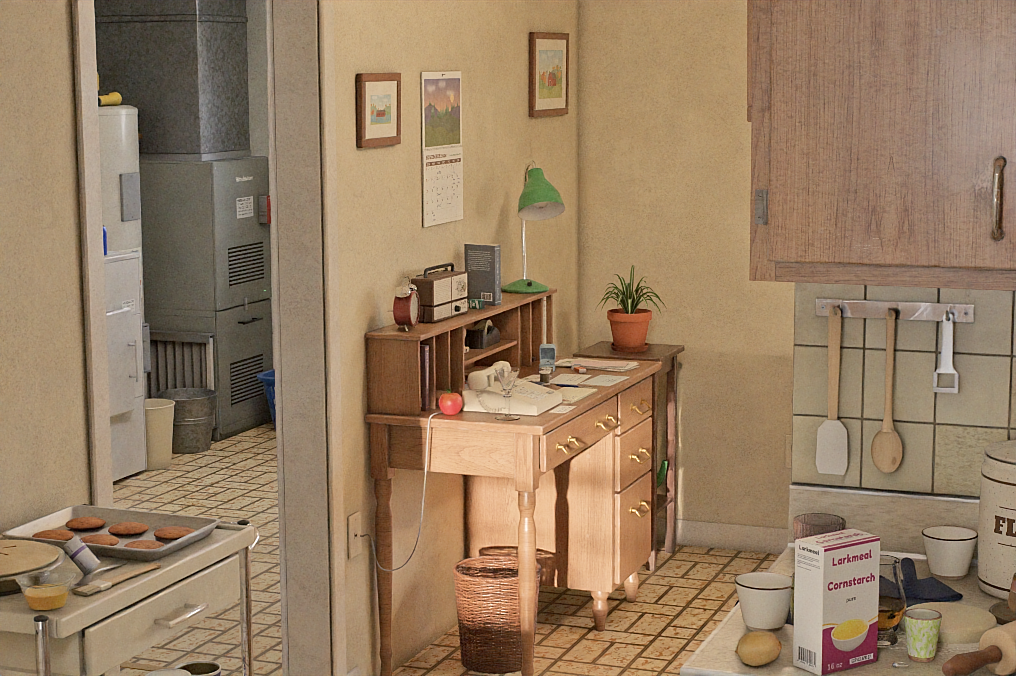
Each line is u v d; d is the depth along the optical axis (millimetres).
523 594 4729
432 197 5131
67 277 3524
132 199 7692
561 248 6190
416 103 5015
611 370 5425
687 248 6212
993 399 2740
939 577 2702
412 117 4995
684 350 6267
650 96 6183
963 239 2417
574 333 6361
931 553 2694
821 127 2465
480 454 4729
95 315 3593
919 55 2404
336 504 4639
